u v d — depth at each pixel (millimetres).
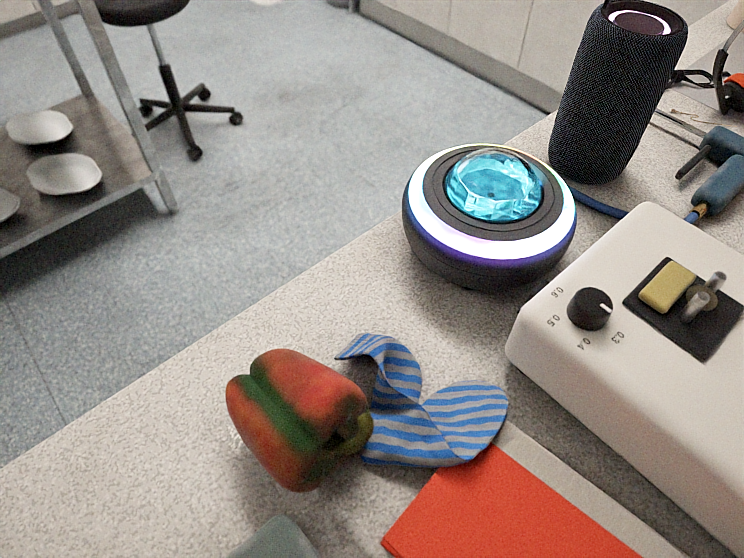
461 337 399
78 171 1597
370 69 2350
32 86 2306
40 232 1460
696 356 301
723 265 346
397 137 2026
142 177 1589
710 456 266
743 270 343
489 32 2062
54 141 1664
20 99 2240
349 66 2368
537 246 371
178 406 364
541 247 372
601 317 302
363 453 333
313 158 1948
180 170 1913
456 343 395
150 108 2123
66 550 304
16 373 1383
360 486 329
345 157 1950
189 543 308
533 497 308
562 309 324
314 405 286
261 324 407
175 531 312
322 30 2595
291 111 2144
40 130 1739
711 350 300
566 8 1752
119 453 343
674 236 363
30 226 1461
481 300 421
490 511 303
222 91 2247
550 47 1885
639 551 288
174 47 2506
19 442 1260
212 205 1792
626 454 316
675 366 298
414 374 371
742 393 286
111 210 1782
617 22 408
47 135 1720
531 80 2108
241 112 2144
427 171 417
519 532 296
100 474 334
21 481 330
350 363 385
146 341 1446
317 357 389
